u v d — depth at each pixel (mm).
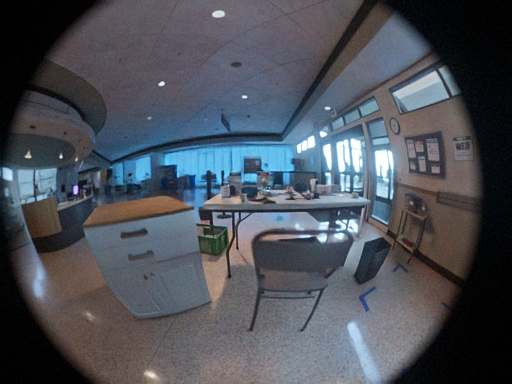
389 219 1304
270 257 477
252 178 9889
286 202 1063
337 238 1815
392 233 1101
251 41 1101
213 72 2269
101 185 9531
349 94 1622
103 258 366
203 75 2337
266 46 1238
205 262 1512
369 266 648
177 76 2087
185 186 10435
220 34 823
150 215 618
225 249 1842
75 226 807
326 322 460
